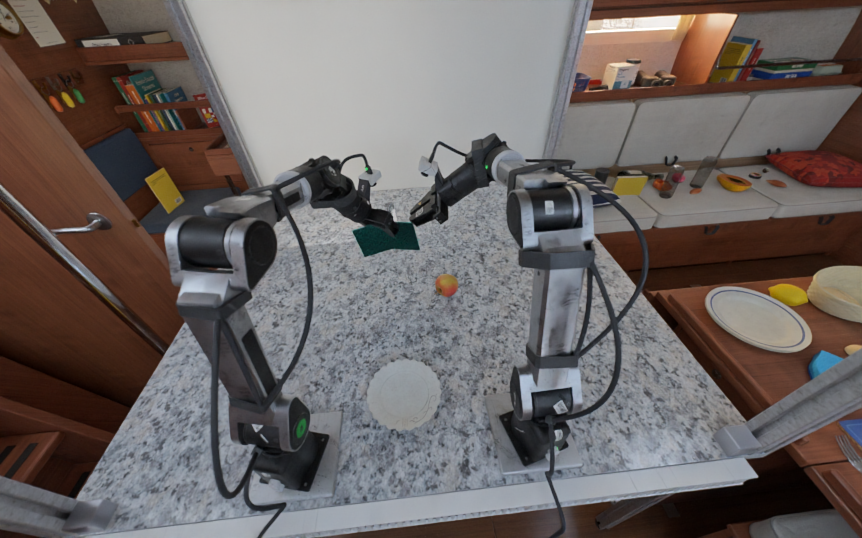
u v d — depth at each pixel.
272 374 0.425
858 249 1.914
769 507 1.106
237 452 0.575
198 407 0.641
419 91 1.067
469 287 0.865
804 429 0.469
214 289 0.335
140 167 1.791
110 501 0.510
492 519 1.109
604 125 1.817
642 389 0.635
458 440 0.577
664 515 1.100
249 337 0.375
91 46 1.541
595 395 0.629
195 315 0.329
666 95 1.797
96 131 1.602
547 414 0.472
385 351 0.723
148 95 1.725
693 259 1.941
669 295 0.872
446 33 0.967
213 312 0.320
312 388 0.663
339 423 0.594
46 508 0.465
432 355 0.711
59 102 1.441
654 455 0.547
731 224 1.777
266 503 0.511
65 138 0.648
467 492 0.520
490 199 1.211
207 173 1.990
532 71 1.058
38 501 0.449
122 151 1.687
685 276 1.960
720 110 1.824
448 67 1.028
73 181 0.697
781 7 1.677
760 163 2.167
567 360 0.430
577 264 0.370
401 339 0.746
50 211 0.738
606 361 0.684
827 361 0.698
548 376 0.451
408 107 1.097
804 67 1.810
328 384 0.668
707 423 0.582
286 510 0.508
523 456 0.538
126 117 1.783
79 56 1.550
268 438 0.445
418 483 0.529
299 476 0.510
